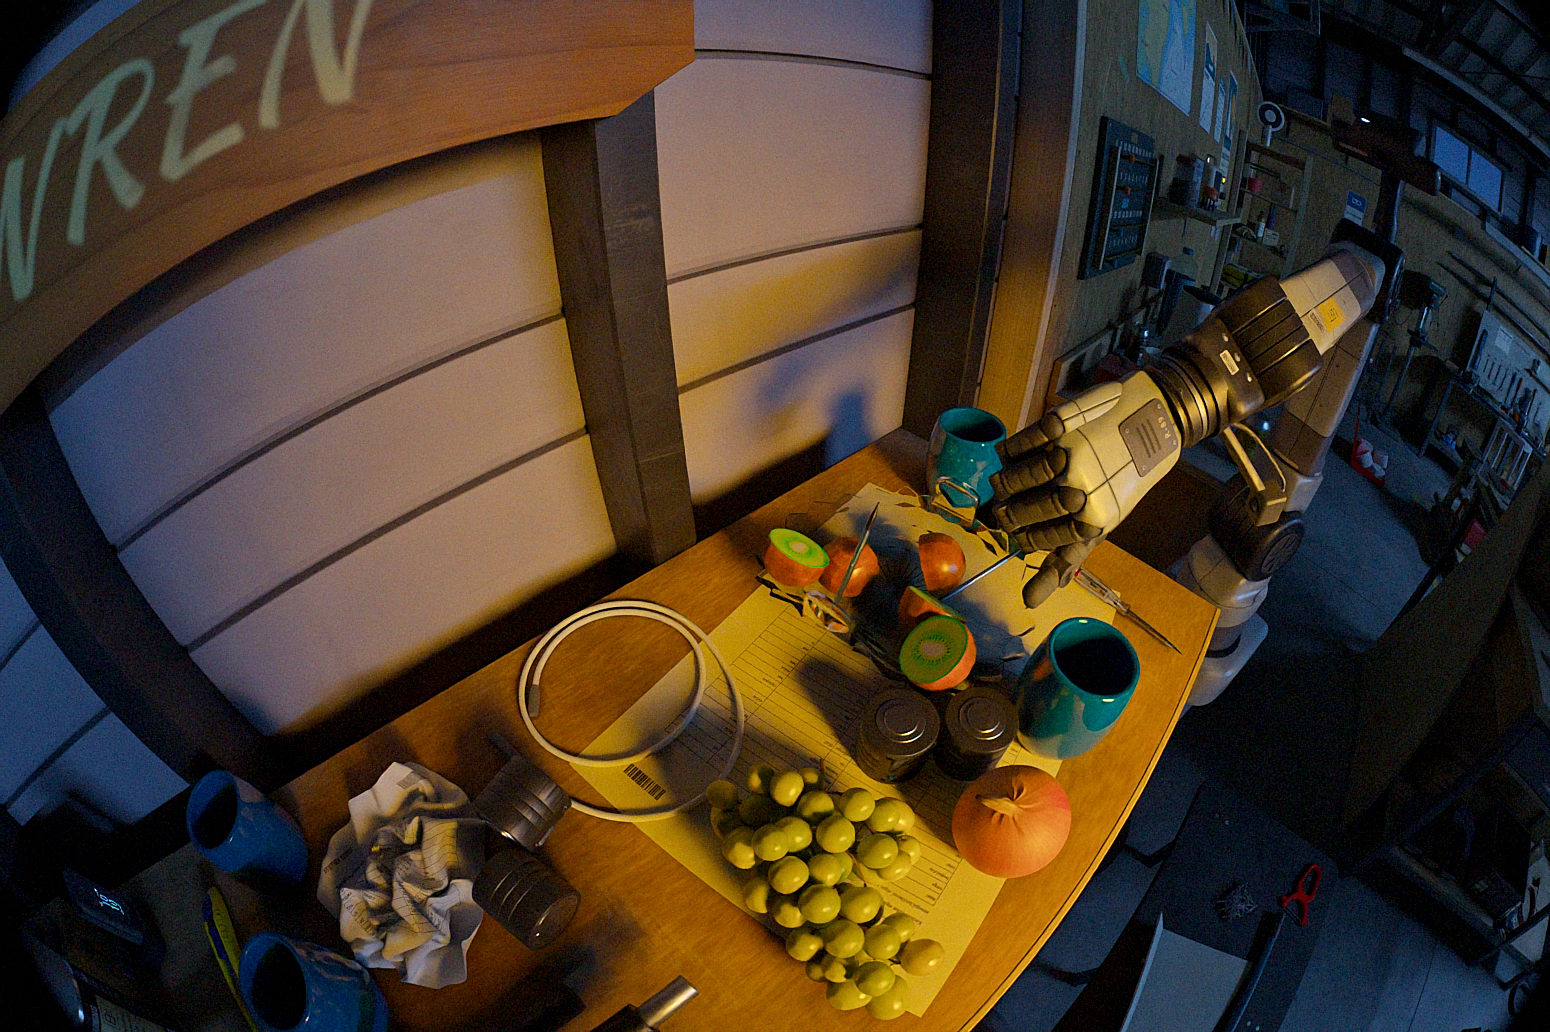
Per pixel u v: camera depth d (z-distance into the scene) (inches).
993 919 10.92
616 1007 9.13
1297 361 9.62
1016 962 9.90
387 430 14.70
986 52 19.91
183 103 3.58
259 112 5.20
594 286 14.79
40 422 4.11
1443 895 17.19
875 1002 8.73
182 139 4.05
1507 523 23.56
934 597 18.72
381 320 13.03
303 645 14.75
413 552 17.14
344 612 15.75
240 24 3.56
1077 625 13.99
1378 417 122.29
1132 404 11.36
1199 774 48.12
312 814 11.42
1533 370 54.26
